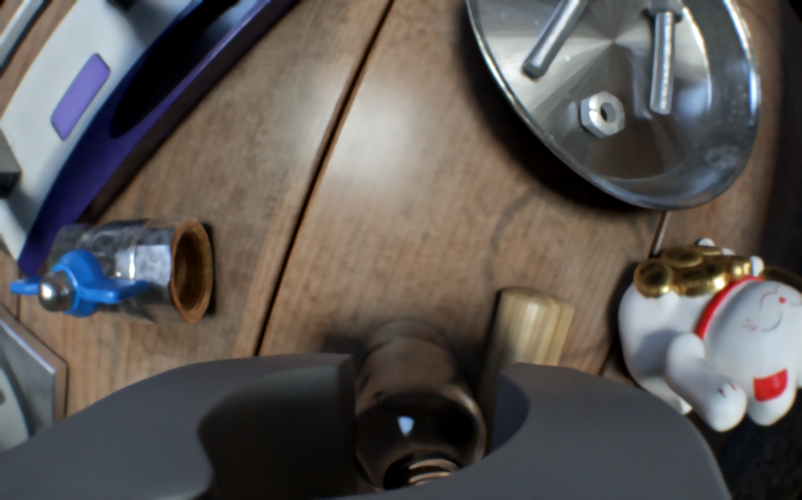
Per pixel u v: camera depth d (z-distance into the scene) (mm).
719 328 112
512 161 165
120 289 101
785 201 175
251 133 158
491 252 170
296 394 71
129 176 154
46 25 140
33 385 154
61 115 133
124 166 143
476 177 165
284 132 159
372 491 184
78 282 103
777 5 155
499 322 157
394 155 162
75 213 139
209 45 143
